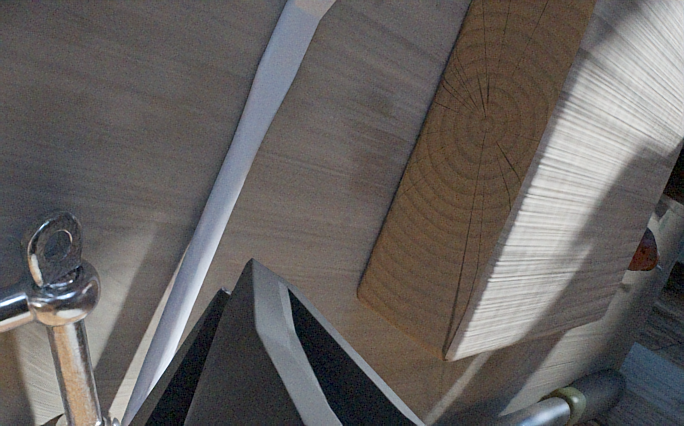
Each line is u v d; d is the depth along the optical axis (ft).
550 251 0.695
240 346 0.239
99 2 0.386
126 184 0.457
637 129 0.739
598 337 1.536
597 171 0.698
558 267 0.733
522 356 1.190
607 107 0.647
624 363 2.205
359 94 0.587
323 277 0.663
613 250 0.862
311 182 0.592
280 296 0.326
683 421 1.971
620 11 0.582
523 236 0.628
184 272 0.507
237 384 0.206
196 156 0.490
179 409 0.286
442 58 0.648
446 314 0.634
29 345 0.451
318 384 0.303
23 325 0.441
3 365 0.441
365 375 0.302
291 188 0.577
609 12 0.566
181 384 0.296
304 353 0.320
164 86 0.445
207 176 0.506
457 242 0.631
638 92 0.695
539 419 1.241
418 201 0.660
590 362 1.588
